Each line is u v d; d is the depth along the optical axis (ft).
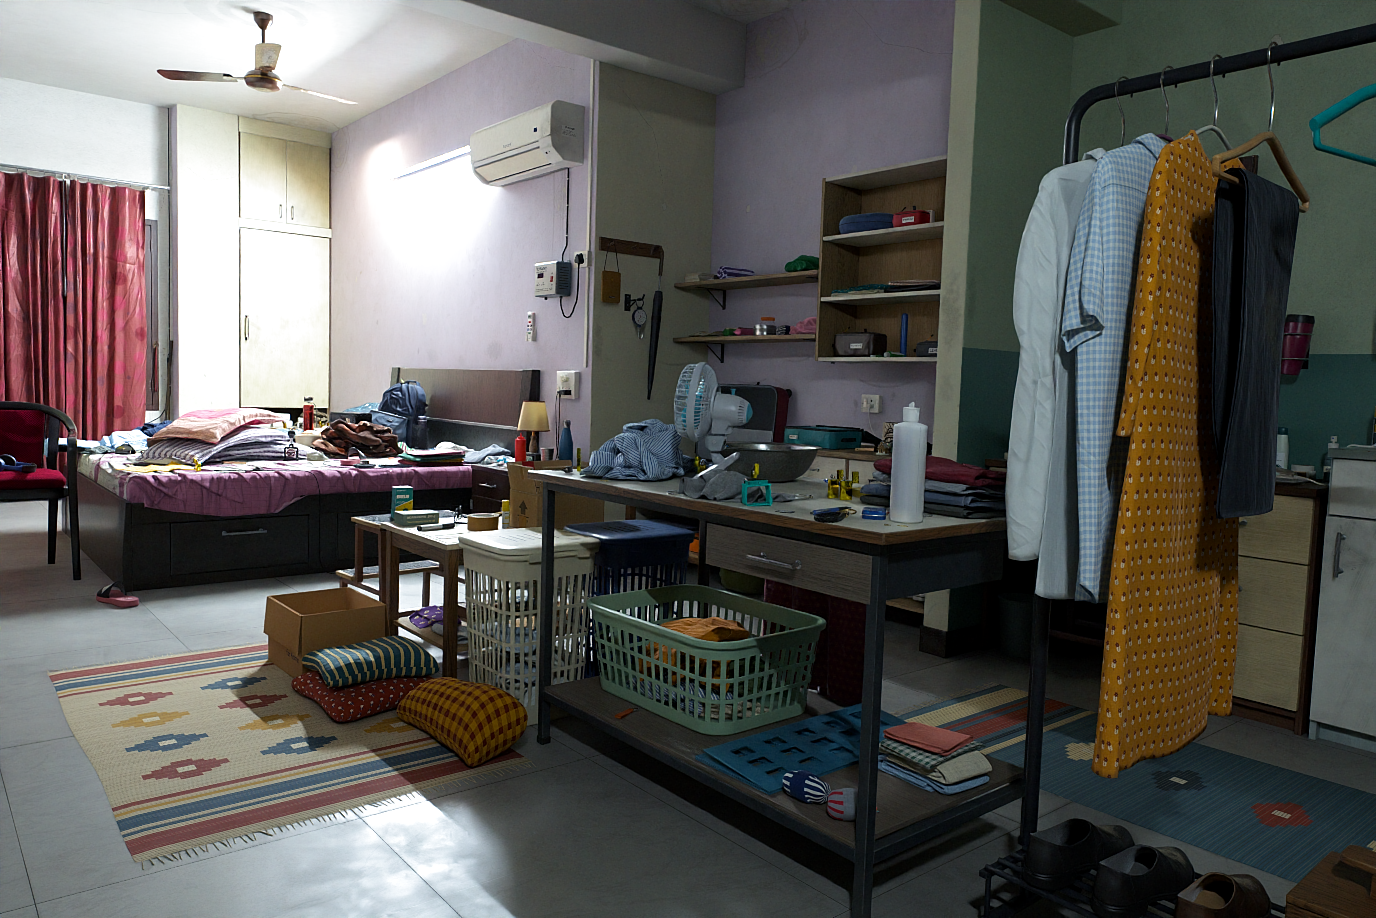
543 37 15.145
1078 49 12.429
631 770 8.025
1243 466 4.699
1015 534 5.075
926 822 6.129
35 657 10.579
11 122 22.025
